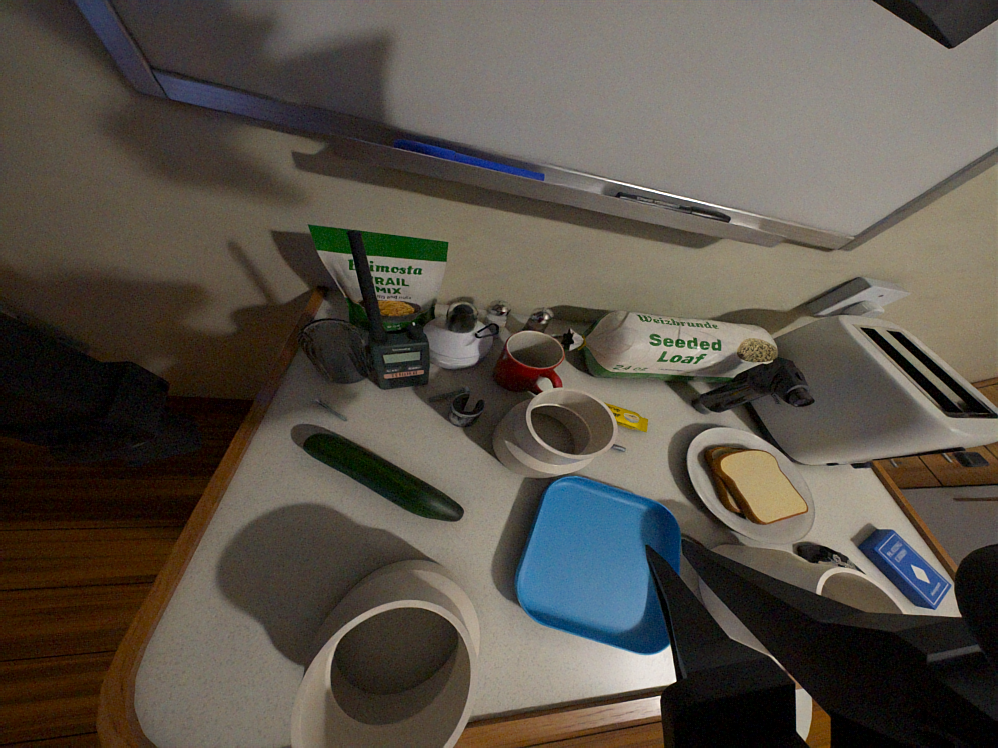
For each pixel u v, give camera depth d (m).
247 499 0.307
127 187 0.335
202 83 0.243
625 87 0.252
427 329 0.423
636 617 0.320
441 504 0.315
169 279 0.468
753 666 0.072
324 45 0.227
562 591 0.319
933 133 0.287
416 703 0.234
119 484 0.834
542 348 0.439
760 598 0.111
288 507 0.311
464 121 0.273
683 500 0.413
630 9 0.213
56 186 0.333
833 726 0.074
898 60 0.239
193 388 0.882
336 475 0.338
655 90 0.254
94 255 0.422
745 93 0.257
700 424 0.501
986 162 0.308
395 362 0.342
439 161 0.266
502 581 0.314
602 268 0.459
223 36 0.222
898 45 0.231
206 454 0.920
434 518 0.316
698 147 0.295
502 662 0.278
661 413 0.496
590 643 0.300
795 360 0.476
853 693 0.088
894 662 0.078
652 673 0.297
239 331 0.606
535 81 0.248
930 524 0.939
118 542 0.767
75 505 0.789
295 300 0.519
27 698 0.608
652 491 0.411
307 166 0.317
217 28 0.218
